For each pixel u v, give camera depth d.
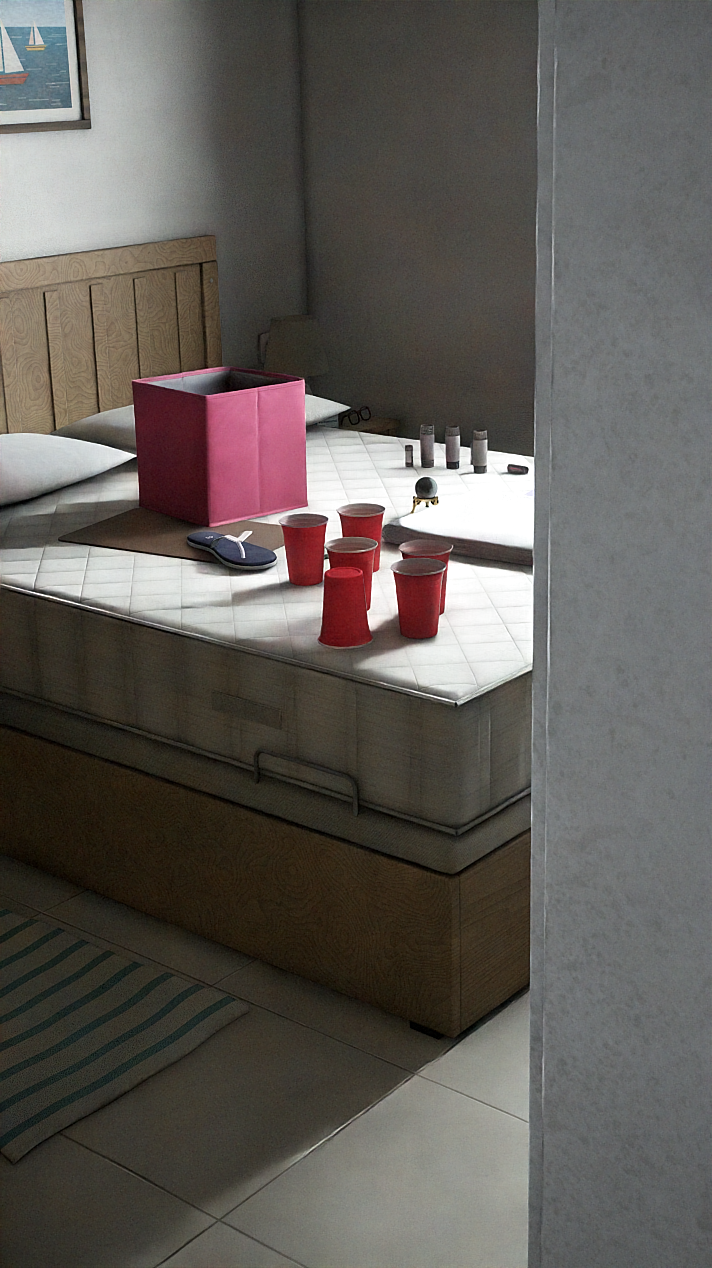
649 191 0.412
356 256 4.886
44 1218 2.380
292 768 2.865
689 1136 0.482
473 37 4.447
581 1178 0.513
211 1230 2.346
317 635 2.894
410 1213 2.370
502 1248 2.296
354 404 5.037
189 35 4.493
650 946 0.473
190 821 3.043
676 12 0.396
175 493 3.636
